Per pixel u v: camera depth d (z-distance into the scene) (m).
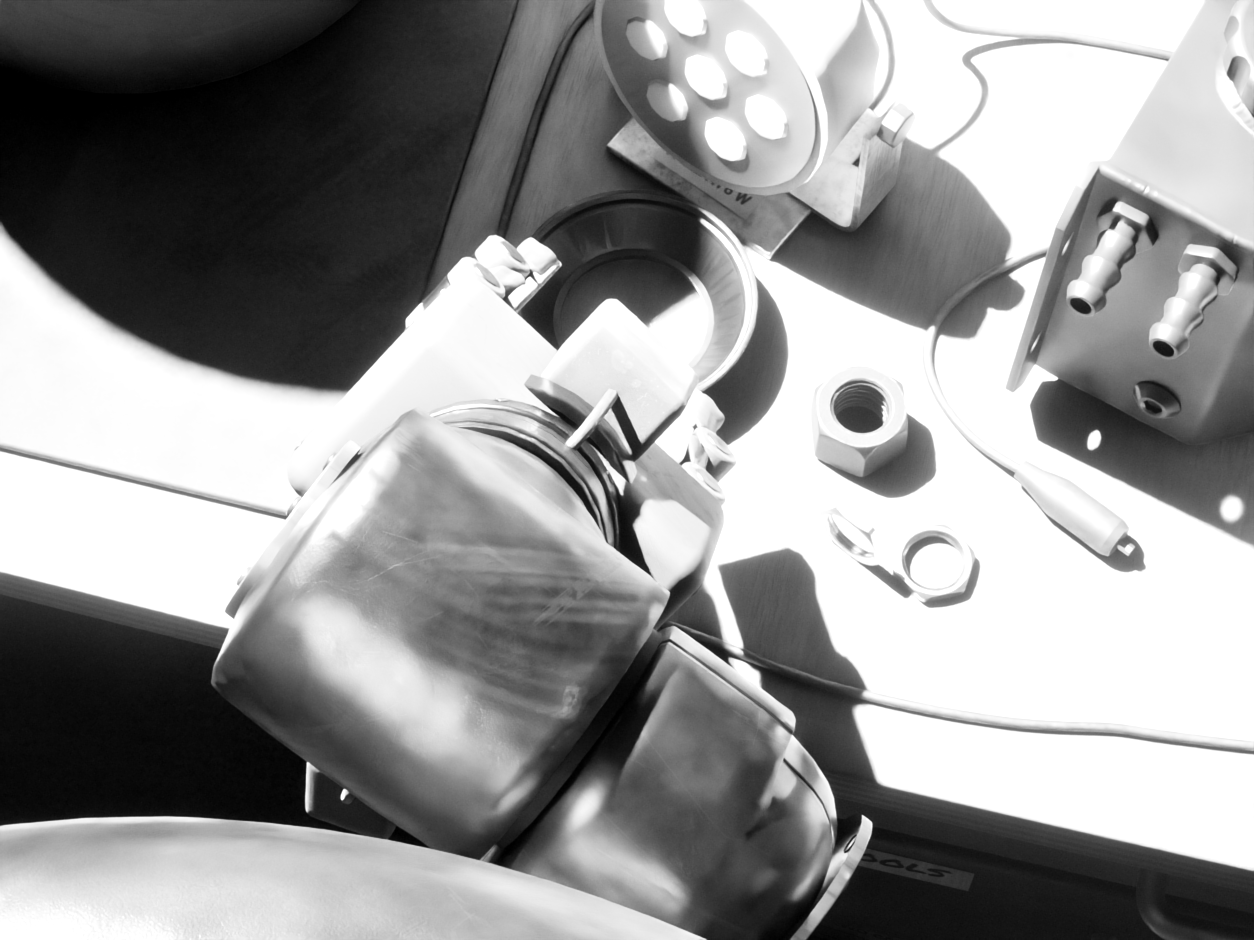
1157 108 0.900
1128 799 0.938
